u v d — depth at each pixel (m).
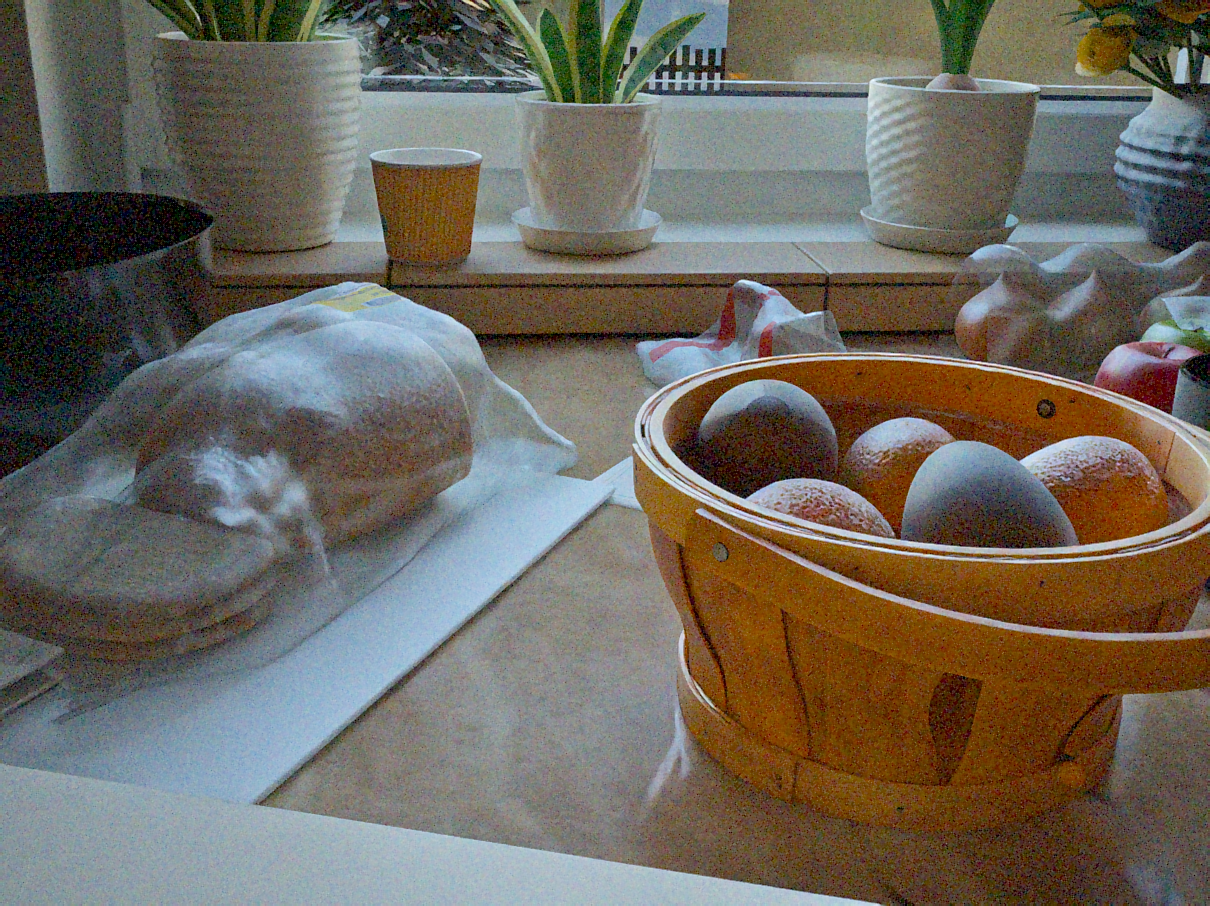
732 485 0.507
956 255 1.104
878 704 0.428
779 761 0.463
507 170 1.214
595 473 0.761
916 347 1.031
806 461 0.498
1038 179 1.291
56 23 1.083
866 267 1.051
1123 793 0.476
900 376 0.587
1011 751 0.445
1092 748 0.471
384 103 1.179
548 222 1.077
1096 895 0.423
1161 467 0.509
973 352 0.977
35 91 1.029
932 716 0.430
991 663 0.372
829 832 0.450
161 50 0.988
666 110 1.208
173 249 0.773
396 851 0.260
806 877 0.428
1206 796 0.475
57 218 0.935
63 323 0.713
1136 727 0.518
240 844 0.265
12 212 0.920
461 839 0.263
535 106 1.033
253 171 1.002
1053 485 0.476
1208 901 0.421
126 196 0.937
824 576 0.388
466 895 0.246
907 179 1.095
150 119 1.159
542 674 0.546
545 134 1.037
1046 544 0.413
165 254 0.767
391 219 1.007
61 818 0.277
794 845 0.443
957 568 0.389
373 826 0.268
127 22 1.128
